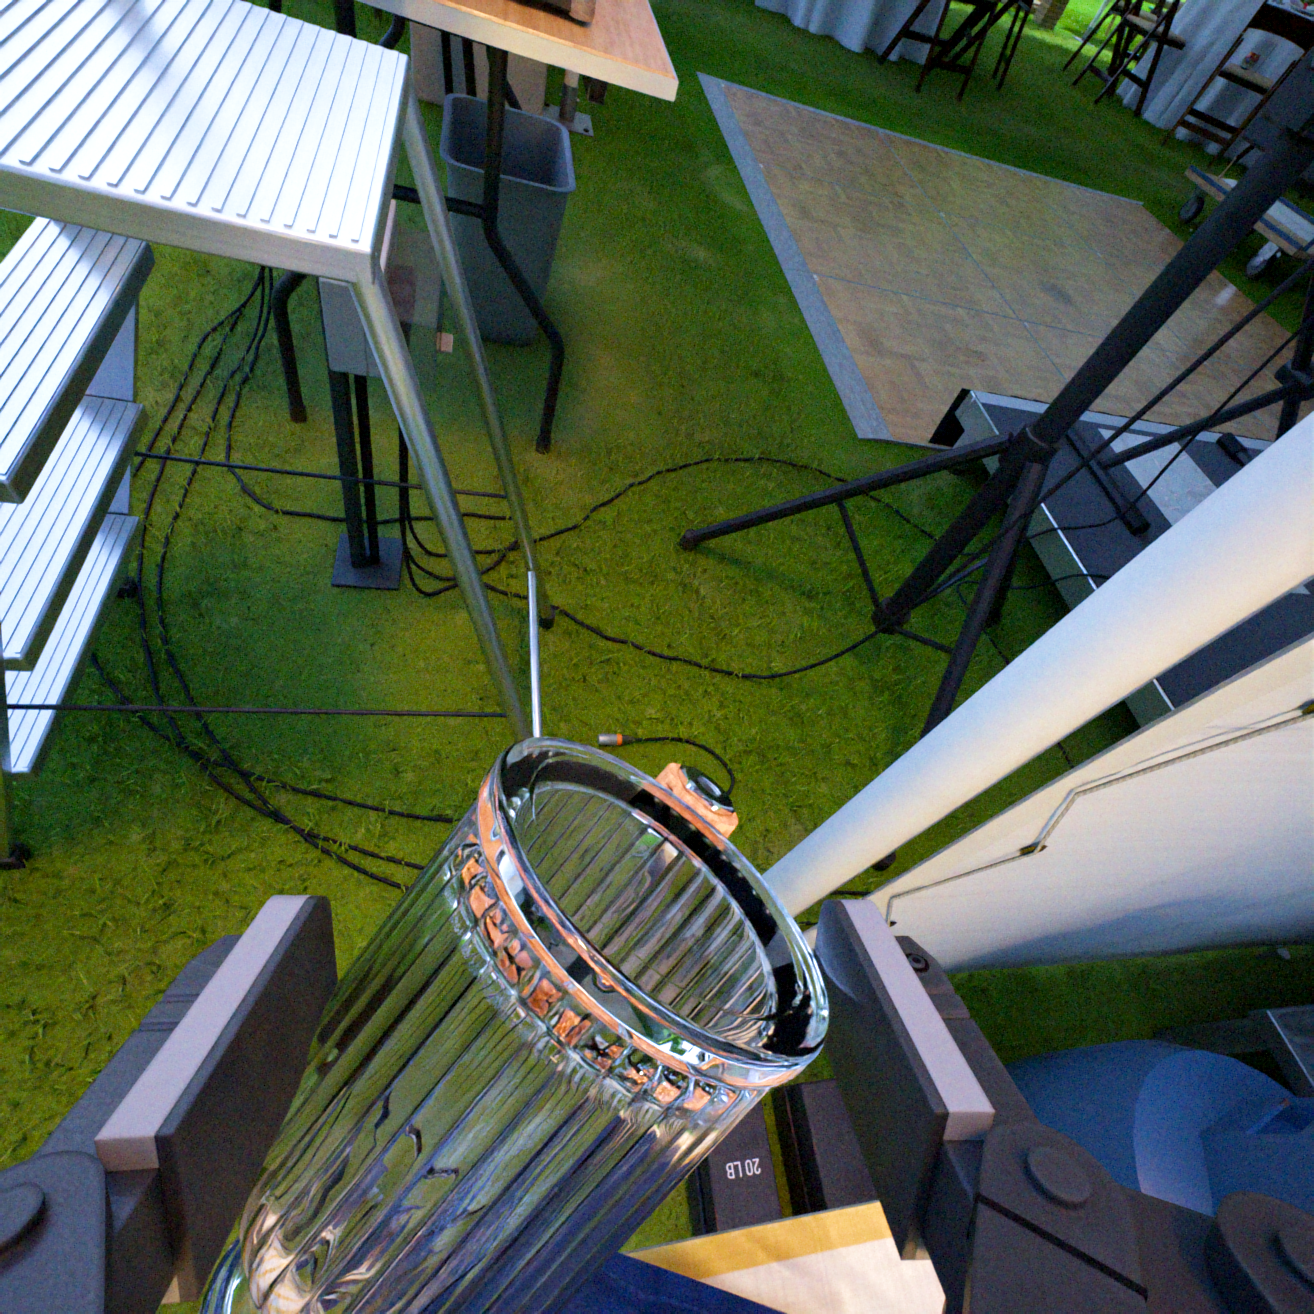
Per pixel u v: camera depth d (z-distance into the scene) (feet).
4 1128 2.323
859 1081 0.301
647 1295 0.567
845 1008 0.320
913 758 1.550
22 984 2.533
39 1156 0.205
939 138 13.130
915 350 7.513
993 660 4.962
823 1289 0.611
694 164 9.083
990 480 3.374
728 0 14.984
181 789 3.038
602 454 5.060
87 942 2.646
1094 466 5.502
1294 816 1.677
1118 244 11.943
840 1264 0.624
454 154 5.273
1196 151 18.648
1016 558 4.204
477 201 4.684
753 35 13.807
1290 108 2.230
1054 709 1.225
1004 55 17.089
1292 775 1.422
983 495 3.416
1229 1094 2.249
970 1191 0.227
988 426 5.696
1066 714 1.221
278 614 3.663
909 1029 0.270
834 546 5.192
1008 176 12.691
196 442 4.190
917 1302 0.624
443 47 7.268
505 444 2.882
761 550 4.987
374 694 3.544
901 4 15.150
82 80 1.309
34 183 1.128
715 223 8.165
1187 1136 2.137
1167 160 17.048
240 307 4.896
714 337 6.596
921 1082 0.248
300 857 3.005
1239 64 18.054
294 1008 0.298
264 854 2.975
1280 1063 3.039
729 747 3.932
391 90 1.668
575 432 5.208
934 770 1.482
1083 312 9.586
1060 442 3.146
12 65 1.268
